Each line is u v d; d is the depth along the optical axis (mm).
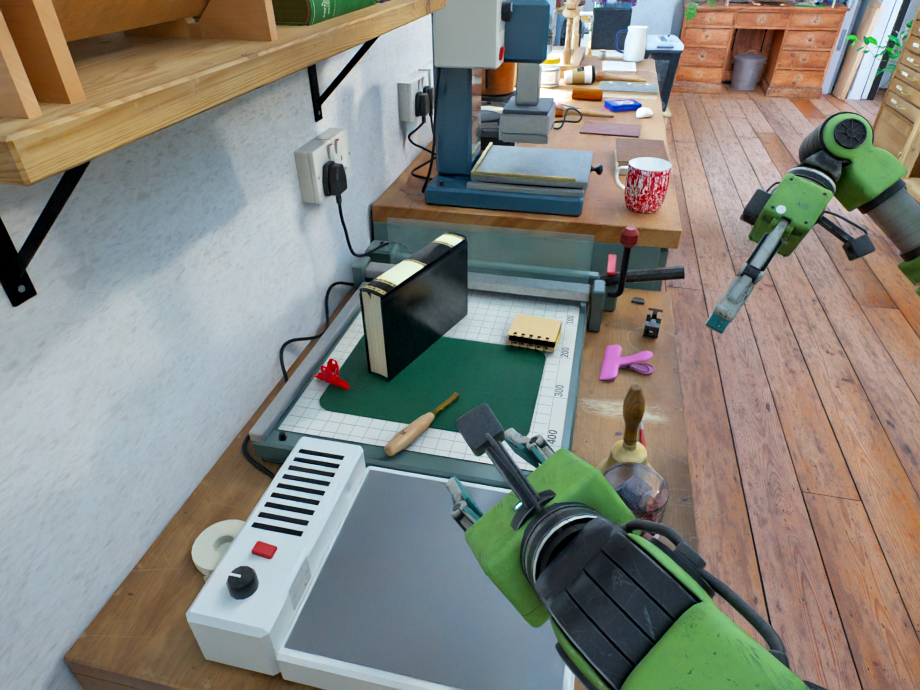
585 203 1280
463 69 1177
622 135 1684
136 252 654
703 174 4080
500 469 384
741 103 5693
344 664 550
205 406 811
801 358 2339
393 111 1380
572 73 2216
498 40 1071
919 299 2701
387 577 621
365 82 1203
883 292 2754
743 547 1630
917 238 750
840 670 1362
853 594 1516
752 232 810
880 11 5325
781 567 1579
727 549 1625
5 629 555
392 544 655
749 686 228
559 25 3894
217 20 538
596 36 4520
